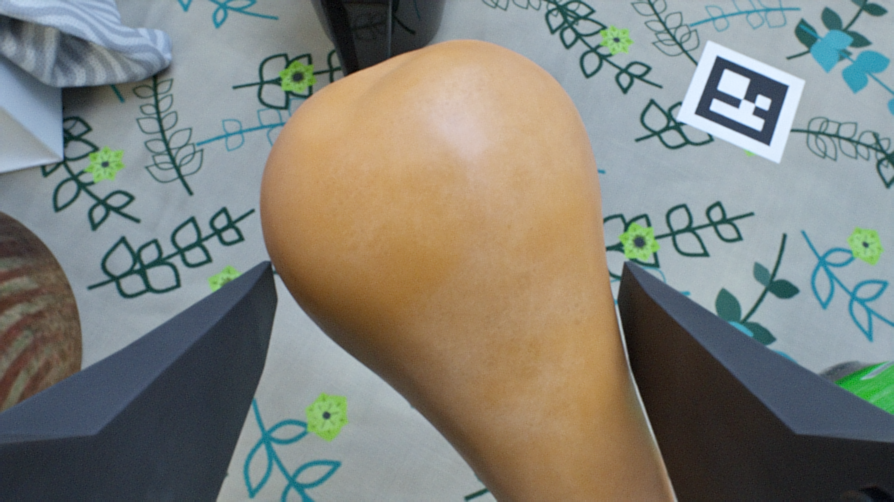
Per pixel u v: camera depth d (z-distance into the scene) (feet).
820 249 1.205
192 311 0.336
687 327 0.322
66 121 1.220
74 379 0.271
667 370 0.344
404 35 1.193
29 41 1.005
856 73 1.353
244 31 1.311
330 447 1.039
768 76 1.337
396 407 1.066
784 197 1.239
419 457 1.040
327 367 1.083
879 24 1.403
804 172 1.261
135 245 1.141
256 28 1.315
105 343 1.078
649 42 1.352
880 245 1.214
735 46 1.360
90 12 1.057
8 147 1.177
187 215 1.165
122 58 1.131
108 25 1.075
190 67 1.275
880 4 1.424
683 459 0.333
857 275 1.190
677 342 0.330
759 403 0.262
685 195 1.230
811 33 1.384
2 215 1.113
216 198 1.180
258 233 1.160
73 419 0.244
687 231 1.204
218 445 0.338
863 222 1.229
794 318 1.154
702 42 1.359
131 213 1.161
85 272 1.119
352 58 1.039
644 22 1.370
